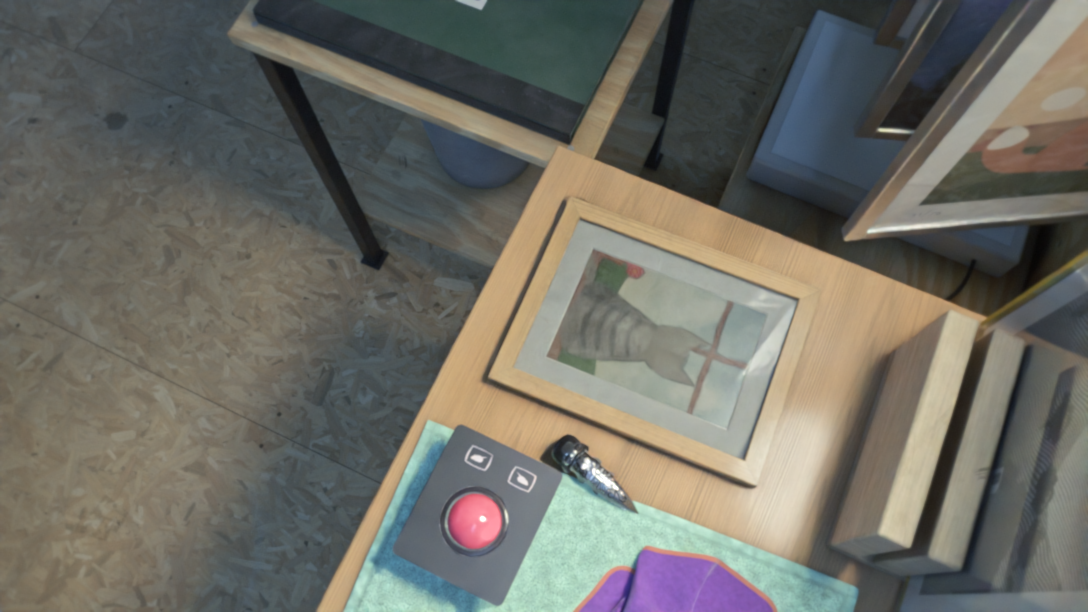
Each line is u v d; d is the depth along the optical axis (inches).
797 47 53.05
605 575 28.71
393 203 62.73
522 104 38.75
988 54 20.79
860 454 29.73
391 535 29.27
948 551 24.17
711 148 73.04
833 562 29.00
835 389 31.07
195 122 74.38
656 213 33.54
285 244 70.31
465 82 39.18
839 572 28.89
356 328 67.77
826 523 29.45
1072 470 20.89
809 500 29.72
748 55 76.26
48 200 71.91
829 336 31.76
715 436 30.20
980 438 25.27
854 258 48.16
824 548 29.16
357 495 63.31
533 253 33.00
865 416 30.72
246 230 70.77
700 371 31.08
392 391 65.99
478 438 28.70
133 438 64.88
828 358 31.47
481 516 27.33
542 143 39.14
